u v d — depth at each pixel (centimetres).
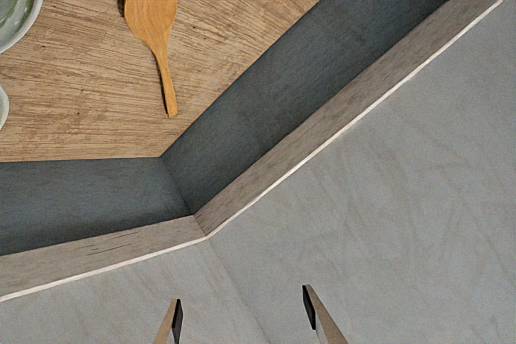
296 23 45.4
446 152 37.8
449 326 38.0
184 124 52.1
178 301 24.3
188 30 35.6
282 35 46.5
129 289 38.9
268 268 49.1
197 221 53.6
